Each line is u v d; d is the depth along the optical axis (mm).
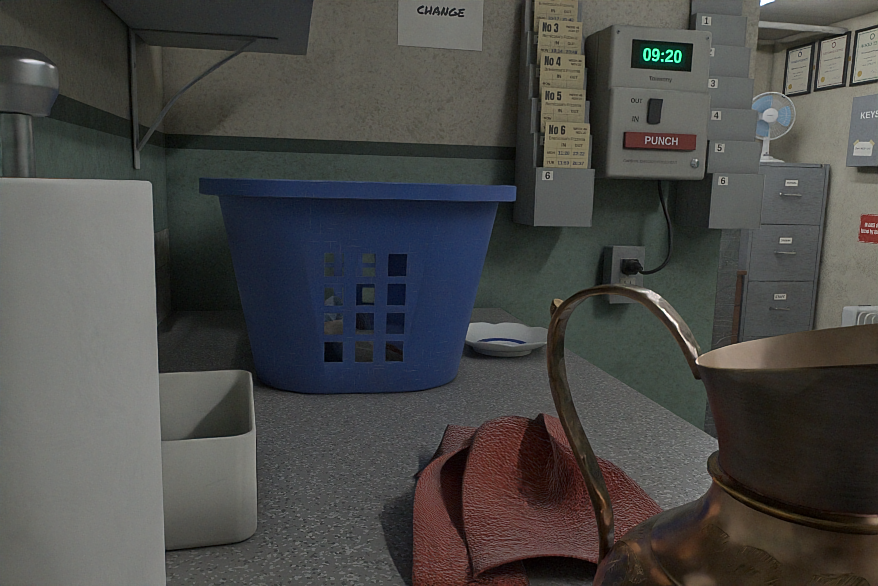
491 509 495
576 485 502
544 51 1284
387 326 1168
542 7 1297
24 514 262
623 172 1278
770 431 229
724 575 236
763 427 231
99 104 815
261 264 751
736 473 247
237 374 611
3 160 282
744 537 239
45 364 258
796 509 227
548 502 517
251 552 456
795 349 287
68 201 256
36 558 266
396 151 1320
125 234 278
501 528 475
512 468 538
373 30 1279
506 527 477
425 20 1294
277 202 722
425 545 447
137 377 291
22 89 272
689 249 1475
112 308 275
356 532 485
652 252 1459
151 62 1123
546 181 1258
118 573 289
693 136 1287
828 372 208
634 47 1257
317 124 1284
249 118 1259
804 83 4158
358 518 506
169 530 449
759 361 287
